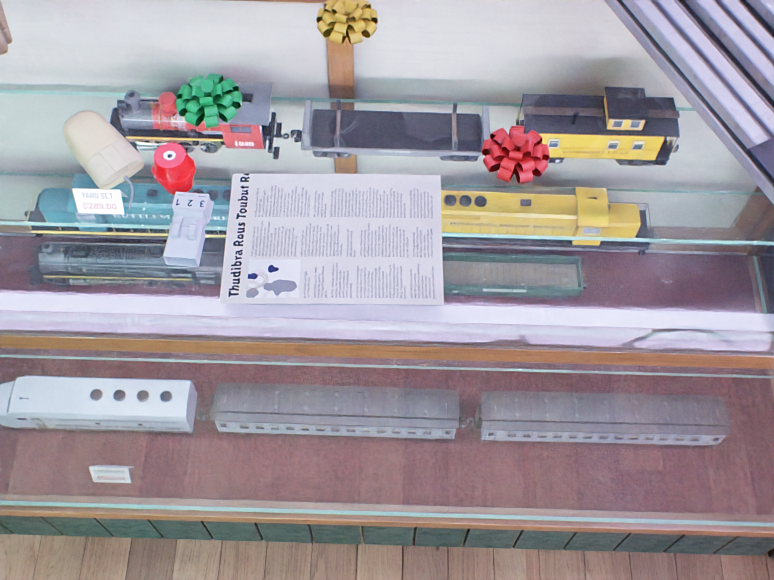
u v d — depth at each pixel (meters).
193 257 0.850
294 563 1.663
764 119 0.907
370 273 0.864
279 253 0.874
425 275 0.863
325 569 1.658
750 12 1.011
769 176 0.870
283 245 0.878
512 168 0.902
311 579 1.649
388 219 0.894
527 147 0.907
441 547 1.679
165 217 1.346
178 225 0.859
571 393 1.417
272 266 0.867
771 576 1.658
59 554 1.667
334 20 0.996
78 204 1.171
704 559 1.672
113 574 1.650
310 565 1.662
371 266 0.868
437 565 1.663
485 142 0.924
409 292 0.854
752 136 0.896
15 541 1.678
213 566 1.659
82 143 0.901
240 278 0.860
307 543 1.680
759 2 0.990
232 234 0.884
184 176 0.881
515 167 0.917
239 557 1.667
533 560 1.669
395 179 0.916
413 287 0.857
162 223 1.361
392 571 1.657
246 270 0.864
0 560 1.661
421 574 1.655
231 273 0.863
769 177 0.870
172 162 0.870
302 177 0.916
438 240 0.882
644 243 1.360
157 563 1.661
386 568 1.660
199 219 0.873
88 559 1.663
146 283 1.572
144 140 1.182
